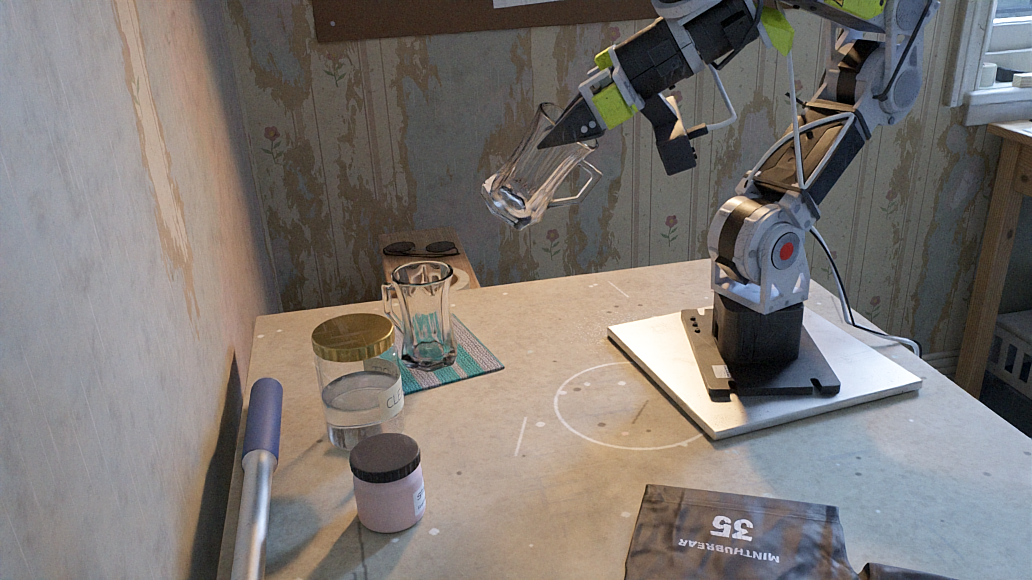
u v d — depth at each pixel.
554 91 1.646
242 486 0.740
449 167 1.663
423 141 1.630
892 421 0.790
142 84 0.748
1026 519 0.660
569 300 1.061
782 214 0.801
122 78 0.682
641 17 1.618
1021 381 2.007
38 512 0.411
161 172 0.777
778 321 0.839
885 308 2.045
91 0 0.623
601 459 0.754
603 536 0.662
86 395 0.500
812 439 0.769
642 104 0.724
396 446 0.678
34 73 0.485
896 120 0.843
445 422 0.819
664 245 1.840
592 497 0.706
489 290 1.099
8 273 0.413
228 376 0.984
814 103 0.842
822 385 0.814
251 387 0.896
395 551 0.656
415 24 1.533
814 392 0.820
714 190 1.812
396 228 1.690
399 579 0.628
